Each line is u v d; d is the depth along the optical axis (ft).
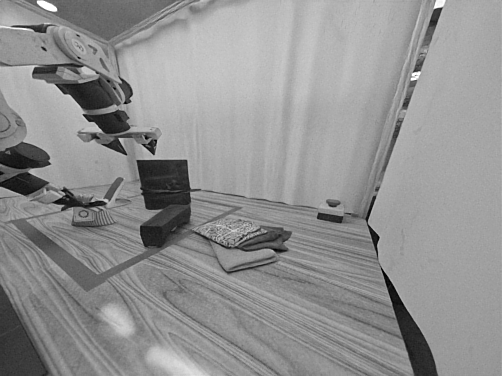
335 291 0.838
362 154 1.717
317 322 0.683
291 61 1.750
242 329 0.651
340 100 1.676
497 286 0.416
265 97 2.006
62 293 0.799
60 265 0.988
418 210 0.793
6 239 1.258
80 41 0.803
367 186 1.684
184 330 0.644
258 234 1.219
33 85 2.321
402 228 0.888
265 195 2.427
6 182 1.077
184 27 2.231
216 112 2.338
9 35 0.596
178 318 0.690
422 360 2.184
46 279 0.882
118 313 0.706
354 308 0.748
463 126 0.626
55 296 0.782
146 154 3.414
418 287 0.702
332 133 1.794
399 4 1.310
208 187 2.914
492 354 0.372
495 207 0.470
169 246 1.204
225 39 1.995
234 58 2.027
